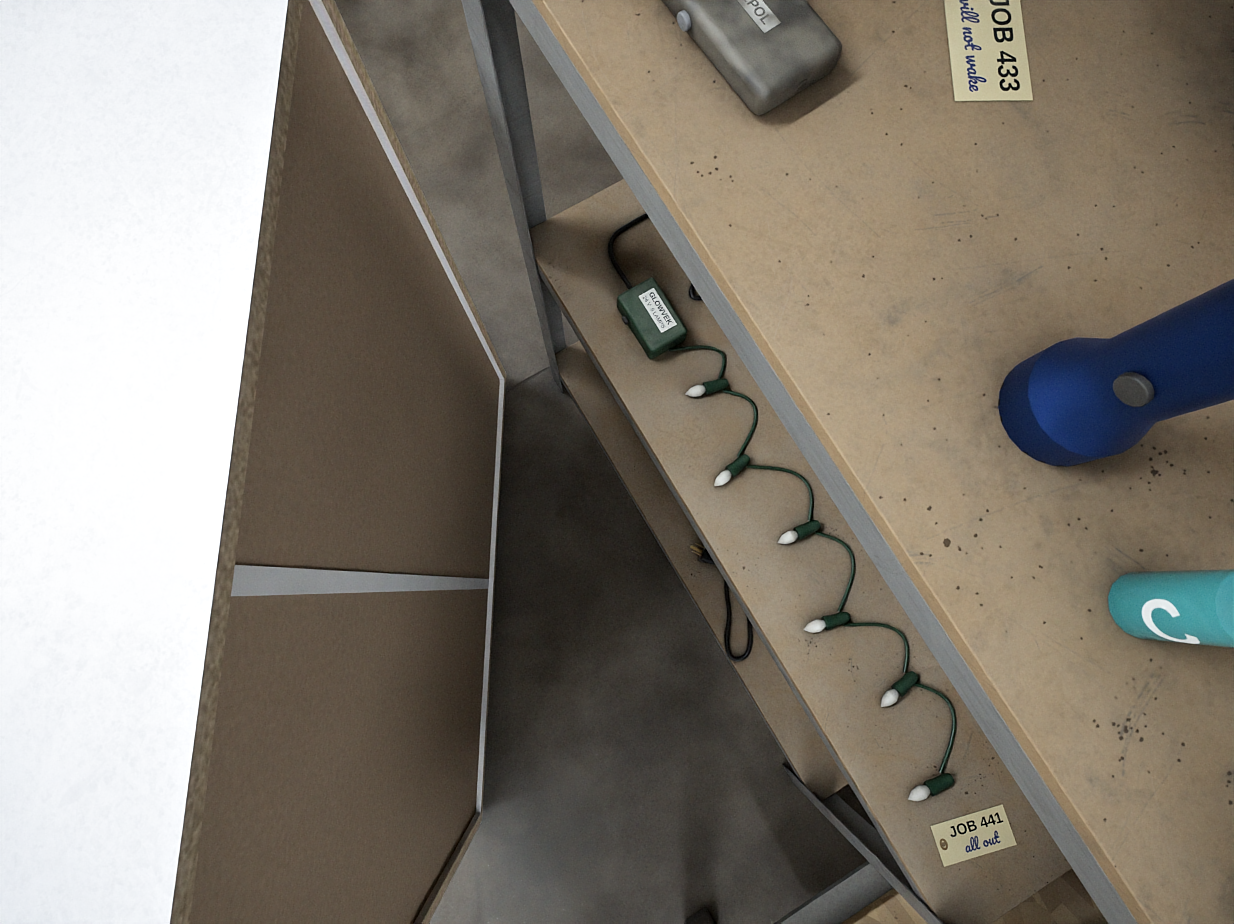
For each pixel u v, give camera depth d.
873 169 0.303
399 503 0.635
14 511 0.328
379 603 0.585
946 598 0.269
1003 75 0.311
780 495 0.679
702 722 1.134
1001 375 0.286
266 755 0.394
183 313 0.347
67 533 0.326
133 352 0.343
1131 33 0.316
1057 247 0.296
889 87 0.310
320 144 0.445
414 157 1.321
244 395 0.345
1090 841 0.258
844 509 0.308
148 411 0.337
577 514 1.196
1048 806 0.276
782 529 0.673
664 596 1.171
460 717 0.938
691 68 0.312
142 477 0.331
